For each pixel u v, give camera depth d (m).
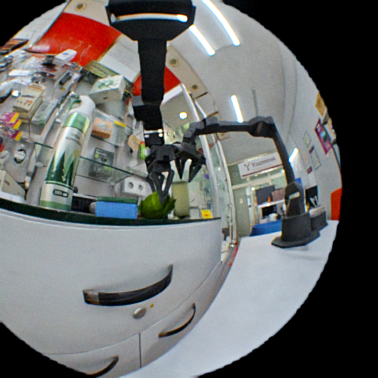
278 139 0.229
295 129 1.044
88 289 0.085
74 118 0.186
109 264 0.111
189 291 0.203
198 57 0.968
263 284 0.076
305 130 0.653
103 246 0.113
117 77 0.584
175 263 0.187
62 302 0.060
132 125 0.859
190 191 1.150
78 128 0.188
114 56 0.961
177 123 1.209
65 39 0.340
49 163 0.155
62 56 0.317
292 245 0.115
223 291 0.111
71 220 0.096
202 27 0.446
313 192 0.607
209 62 0.999
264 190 2.808
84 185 0.526
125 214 0.176
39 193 0.201
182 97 0.874
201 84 1.021
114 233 0.126
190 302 0.198
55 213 0.087
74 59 0.521
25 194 0.305
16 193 0.208
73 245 0.092
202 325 0.055
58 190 0.149
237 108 1.696
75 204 0.259
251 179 5.463
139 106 0.220
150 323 0.111
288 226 0.162
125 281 0.116
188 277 0.209
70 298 0.068
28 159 0.348
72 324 0.051
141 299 0.093
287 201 0.206
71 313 0.059
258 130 0.300
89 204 0.285
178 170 0.397
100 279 0.098
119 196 0.651
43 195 0.138
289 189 0.197
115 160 0.675
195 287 0.225
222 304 0.081
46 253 0.072
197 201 1.232
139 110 0.229
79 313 0.064
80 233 0.101
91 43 0.499
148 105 0.214
